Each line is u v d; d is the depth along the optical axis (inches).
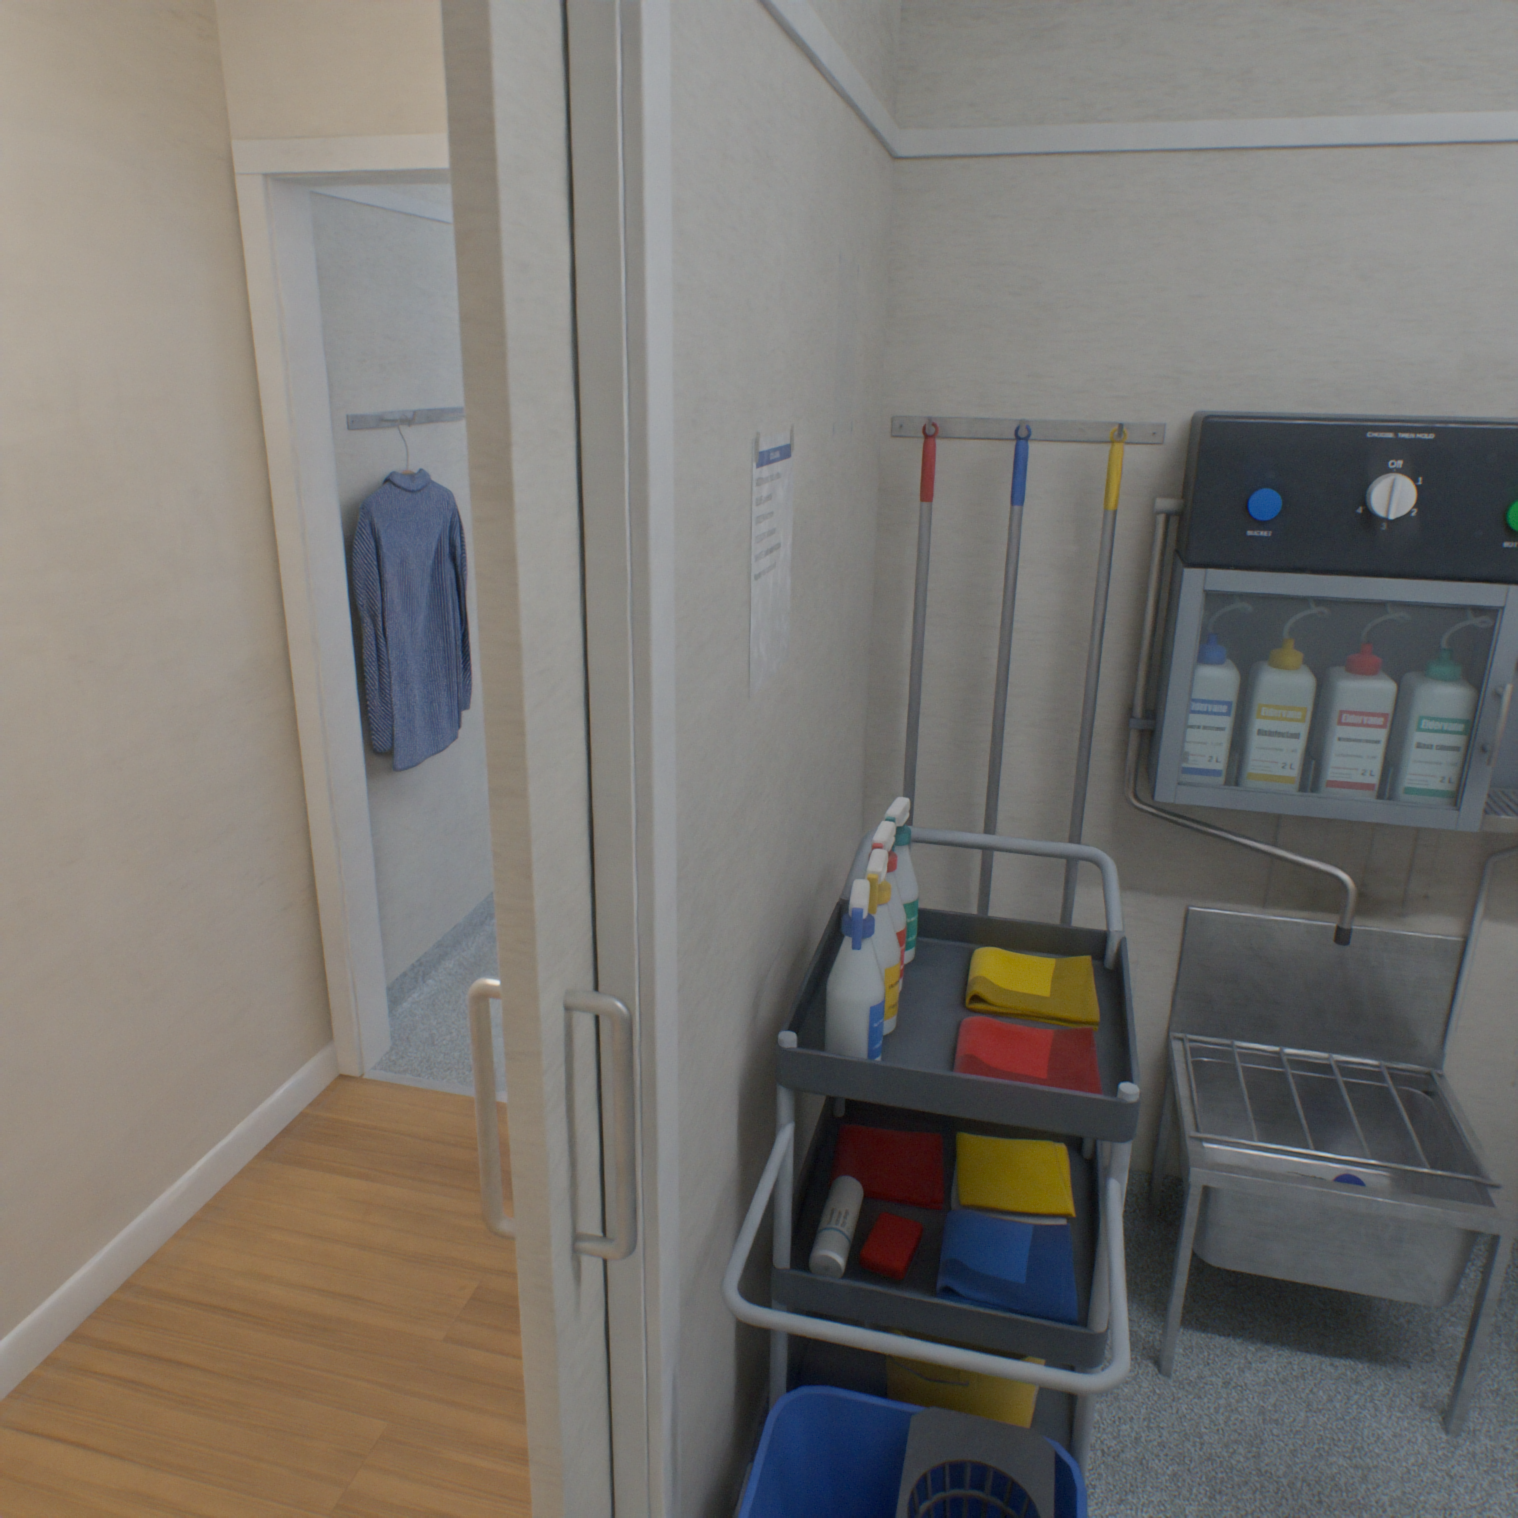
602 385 35.72
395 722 116.12
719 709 49.57
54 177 76.05
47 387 77.02
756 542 52.90
